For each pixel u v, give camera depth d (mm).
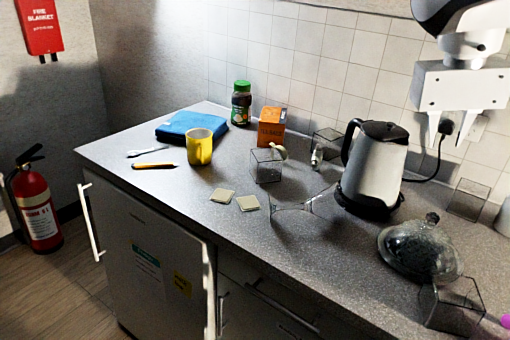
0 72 1576
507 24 426
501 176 972
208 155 1070
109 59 1867
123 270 1259
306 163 1132
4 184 1757
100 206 1159
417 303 686
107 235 1220
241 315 977
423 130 1048
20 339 1478
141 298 1261
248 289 829
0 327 1518
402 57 1004
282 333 893
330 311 695
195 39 1453
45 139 1848
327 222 882
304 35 1154
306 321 757
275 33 1214
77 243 1973
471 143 984
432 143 647
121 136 1210
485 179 999
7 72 1598
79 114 1956
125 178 992
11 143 1717
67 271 1801
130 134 1227
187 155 1075
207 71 1472
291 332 867
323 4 1086
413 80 612
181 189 964
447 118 987
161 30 1550
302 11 1126
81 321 1567
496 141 946
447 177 1059
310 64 1181
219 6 1308
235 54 1351
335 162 1150
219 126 1244
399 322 646
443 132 984
